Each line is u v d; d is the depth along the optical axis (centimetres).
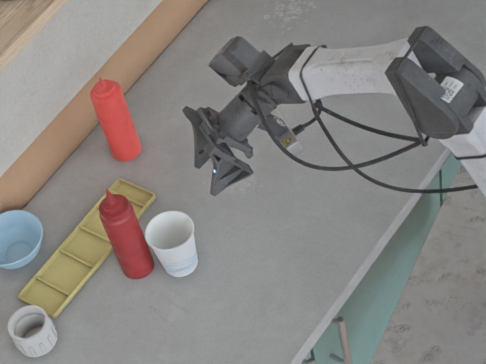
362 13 206.7
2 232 194.4
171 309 177.8
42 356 179.0
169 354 172.8
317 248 177.4
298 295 173.0
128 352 175.1
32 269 190.5
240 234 183.2
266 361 167.5
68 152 204.2
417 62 146.4
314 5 211.4
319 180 185.6
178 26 216.1
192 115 173.2
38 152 197.4
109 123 192.0
